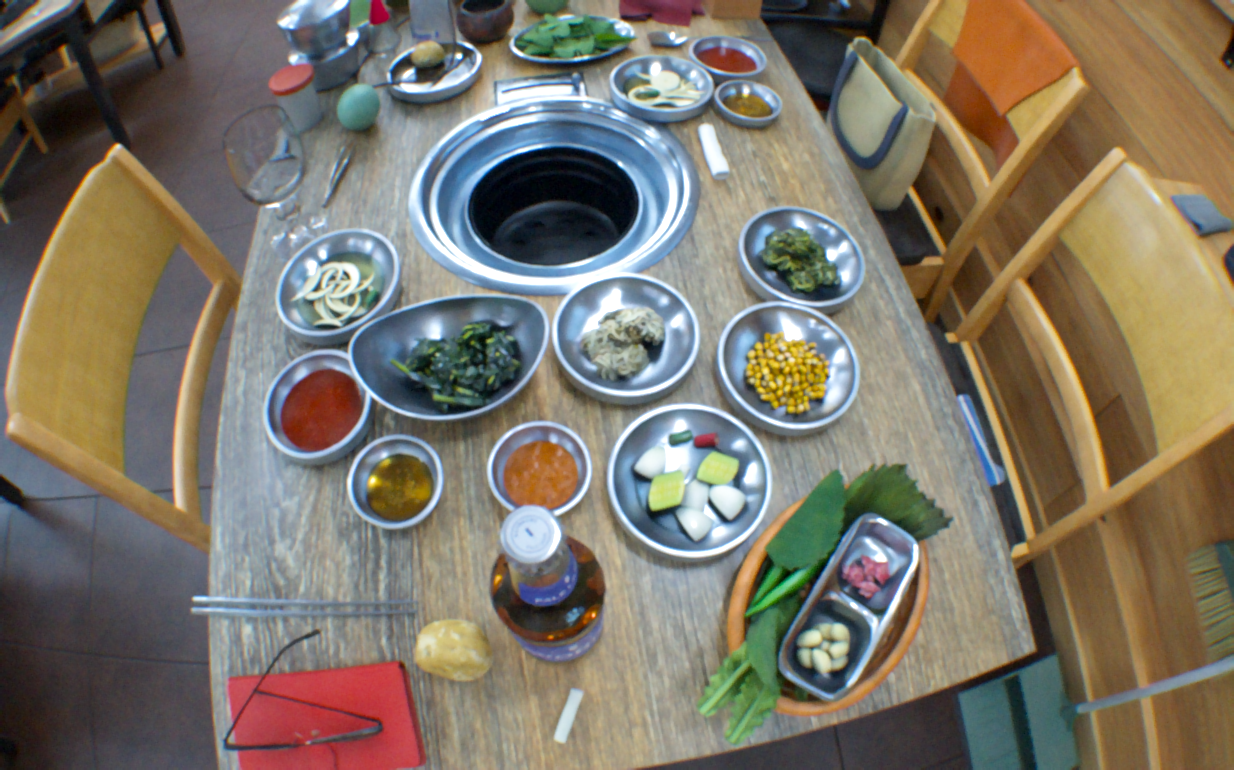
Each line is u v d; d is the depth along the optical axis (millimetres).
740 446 589
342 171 756
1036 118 922
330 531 542
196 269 1581
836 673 479
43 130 2006
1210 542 785
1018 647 510
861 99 1121
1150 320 715
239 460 568
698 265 705
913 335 676
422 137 796
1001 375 1387
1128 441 1014
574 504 545
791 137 825
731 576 544
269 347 632
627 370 617
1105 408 1085
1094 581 1076
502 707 480
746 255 694
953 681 497
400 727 446
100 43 1942
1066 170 1087
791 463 597
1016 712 1106
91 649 1045
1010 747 1068
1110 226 766
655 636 516
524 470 573
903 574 509
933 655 509
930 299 1298
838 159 809
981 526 571
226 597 501
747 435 582
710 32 951
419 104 832
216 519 536
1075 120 1021
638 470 572
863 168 1144
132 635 1083
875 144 1099
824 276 680
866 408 629
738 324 645
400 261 692
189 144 1861
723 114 829
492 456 562
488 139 822
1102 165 749
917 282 1239
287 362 624
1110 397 1060
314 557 529
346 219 722
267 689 447
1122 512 1033
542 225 898
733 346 642
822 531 521
